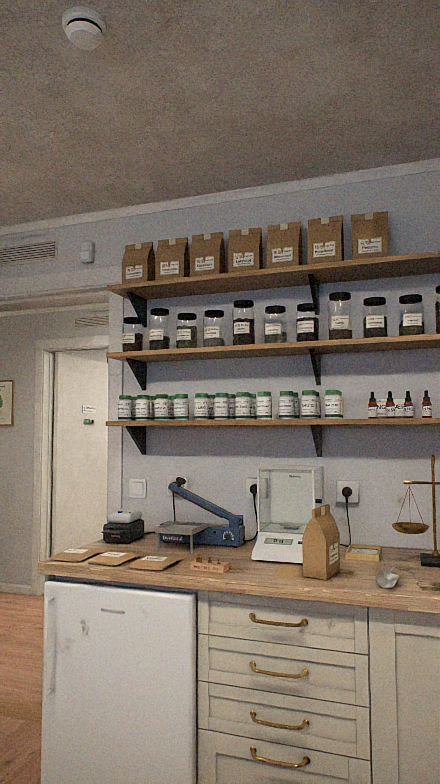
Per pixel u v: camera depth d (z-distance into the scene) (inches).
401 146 78.42
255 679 64.32
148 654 67.29
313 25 54.84
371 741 60.44
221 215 94.34
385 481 82.69
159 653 66.82
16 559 179.97
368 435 83.94
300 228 84.53
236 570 68.66
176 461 94.21
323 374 86.81
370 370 84.45
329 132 74.64
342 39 56.83
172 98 66.84
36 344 182.12
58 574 72.24
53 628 71.97
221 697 65.85
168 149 79.00
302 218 89.55
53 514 182.43
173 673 66.06
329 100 67.37
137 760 66.89
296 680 63.05
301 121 71.95
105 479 212.12
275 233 85.40
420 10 52.93
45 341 181.01
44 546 178.89
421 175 83.77
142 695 67.21
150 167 84.41
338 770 60.62
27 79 63.11
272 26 54.96
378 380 83.96
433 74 62.50
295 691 62.71
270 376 89.65
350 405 85.12
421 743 58.32
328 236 81.49
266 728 63.53
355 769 60.04
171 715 65.81
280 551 72.67
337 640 61.53
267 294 90.70
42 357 181.17
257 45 57.67
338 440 85.38
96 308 175.90
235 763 64.78
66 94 65.96
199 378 93.78
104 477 211.46
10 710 103.70
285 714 63.22
